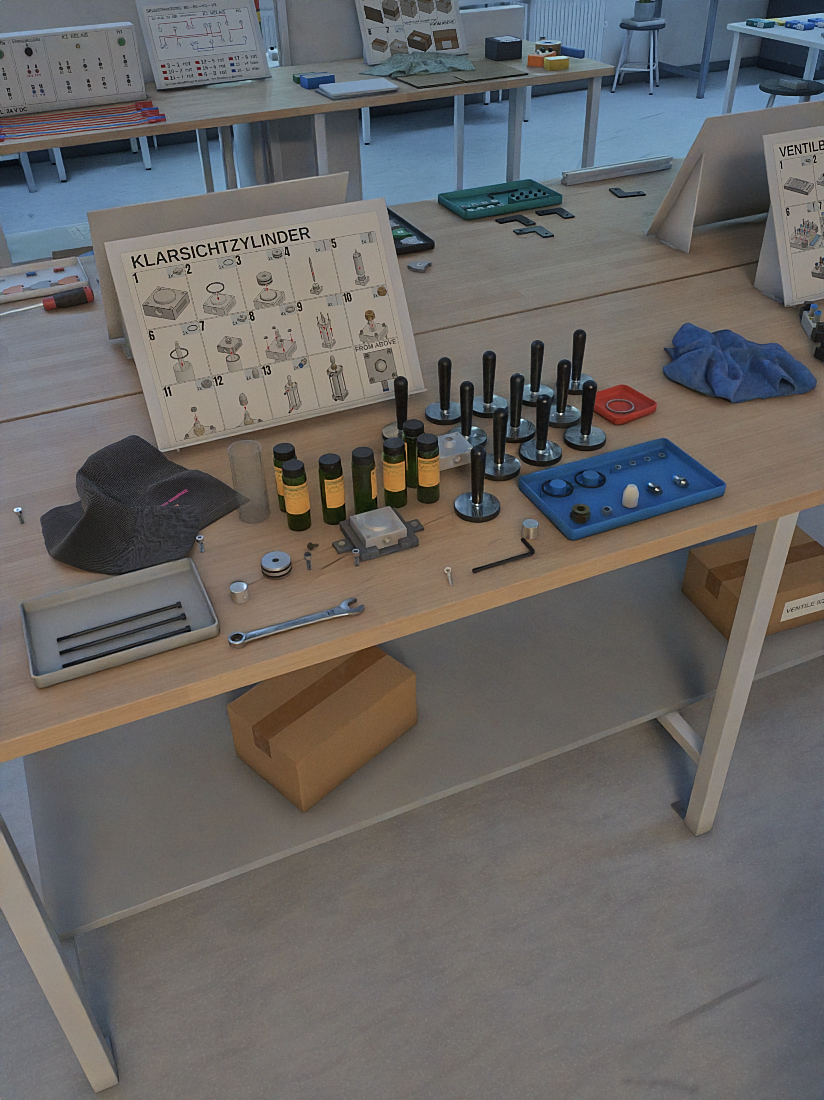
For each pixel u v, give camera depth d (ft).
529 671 6.528
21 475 4.789
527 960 5.621
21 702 3.519
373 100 11.420
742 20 24.920
